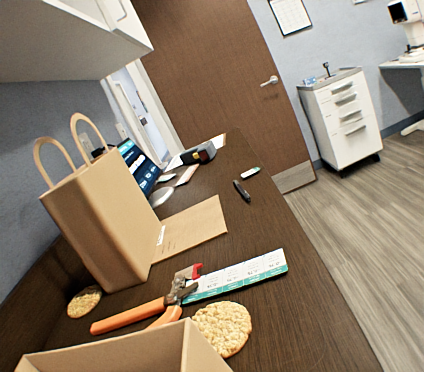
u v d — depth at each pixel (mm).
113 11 649
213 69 2098
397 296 1073
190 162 990
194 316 292
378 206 1707
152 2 1899
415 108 2414
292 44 2223
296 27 2157
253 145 2320
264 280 311
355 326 202
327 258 1543
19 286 369
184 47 2035
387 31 2150
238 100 2186
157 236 538
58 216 376
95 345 194
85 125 856
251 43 2016
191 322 183
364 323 1052
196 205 605
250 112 2219
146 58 2066
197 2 1901
